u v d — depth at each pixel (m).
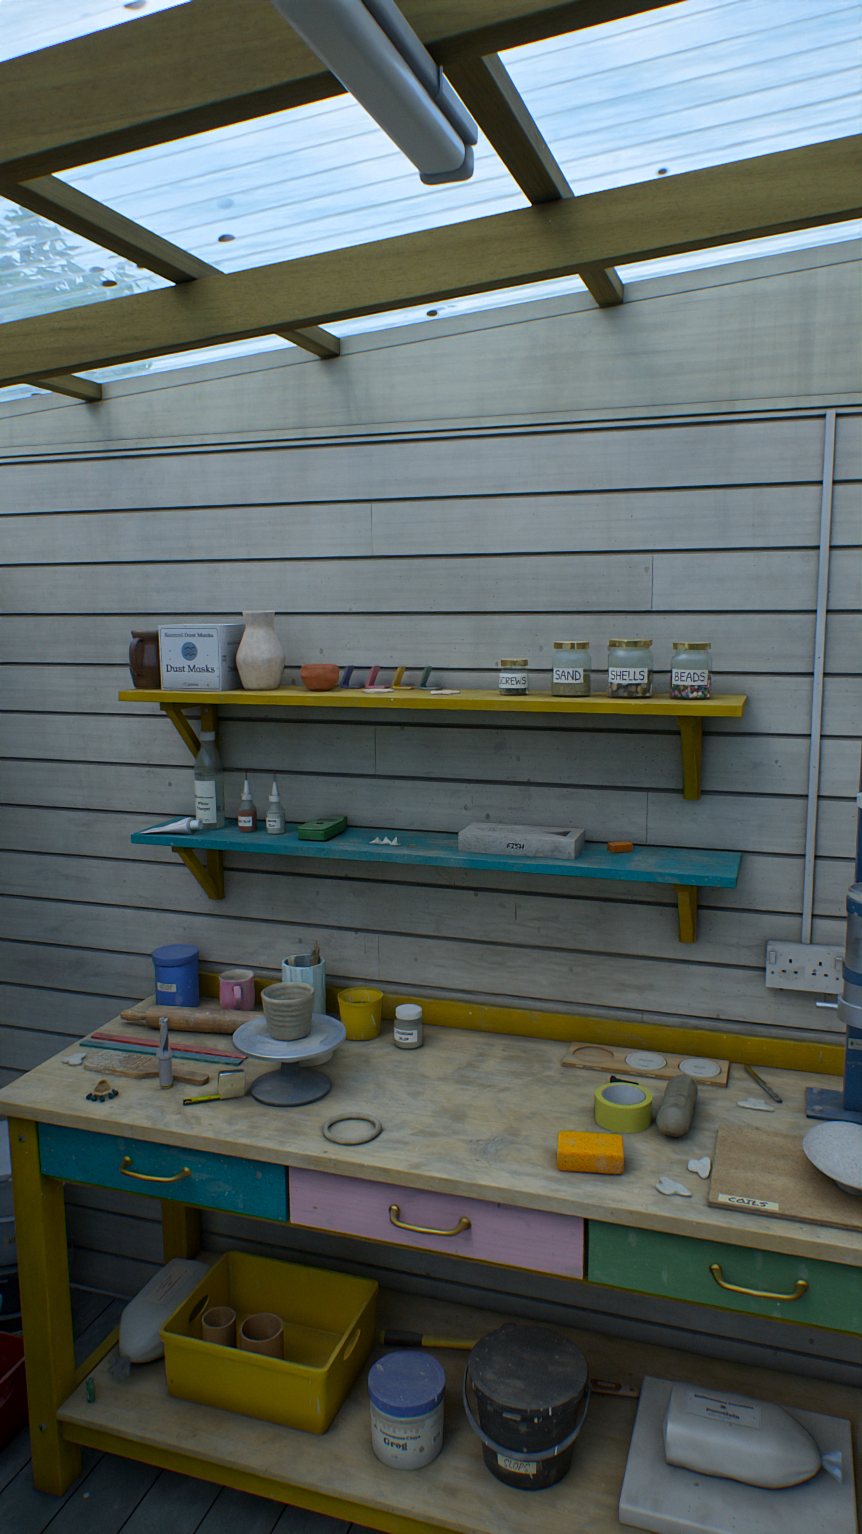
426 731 2.329
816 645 2.040
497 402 2.185
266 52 0.970
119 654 2.549
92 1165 2.050
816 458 2.001
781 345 2.000
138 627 2.522
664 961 2.237
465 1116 1.983
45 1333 2.153
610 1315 2.397
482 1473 2.012
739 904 2.169
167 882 2.601
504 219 1.563
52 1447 2.193
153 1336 2.291
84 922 2.699
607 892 2.253
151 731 2.552
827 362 1.980
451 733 2.312
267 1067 2.198
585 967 2.293
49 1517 2.159
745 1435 1.928
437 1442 2.045
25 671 2.643
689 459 2.073
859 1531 1.881
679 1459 1.952
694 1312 2.330
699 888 2.190
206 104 0.996
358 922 2.451
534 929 2.317
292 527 2.359
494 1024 2.357
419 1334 2.354
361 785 2.398
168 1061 2.097
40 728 2.654
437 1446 2.047
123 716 2.574
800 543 2.031
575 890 2.275
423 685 2.281
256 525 2.386
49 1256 2.136
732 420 2.039
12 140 1.065
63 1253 2.179
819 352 1.982
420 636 2.301
